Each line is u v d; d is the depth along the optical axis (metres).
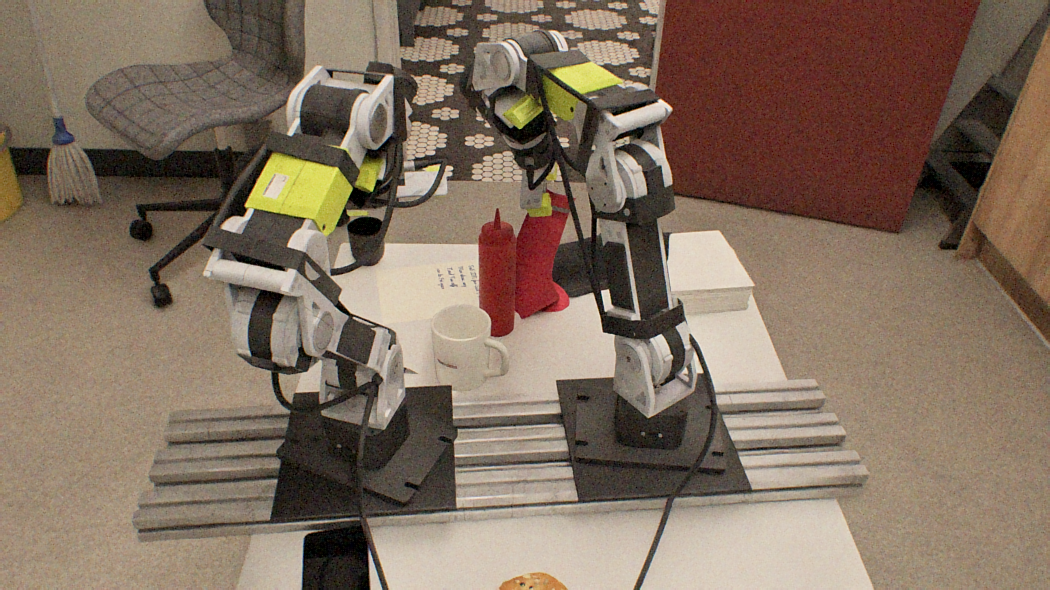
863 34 2.599
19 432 2.050
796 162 2.901
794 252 2.818
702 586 0.902
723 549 0.943
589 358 1.209
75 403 2.137
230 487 0.945
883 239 2.902
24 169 3.100
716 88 2.846
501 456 1.001
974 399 2.241
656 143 0.881
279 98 2.386
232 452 0.988
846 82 2.696
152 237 2.787
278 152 0.724
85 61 2.865
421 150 3.373
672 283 1.284
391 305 1.299
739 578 0.912
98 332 2.372
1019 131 2.475
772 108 2.822
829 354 2.379
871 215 2.921
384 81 0.760
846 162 2.844
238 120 2.267
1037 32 2.764
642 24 4.759
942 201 3.137
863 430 2.133
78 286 2.550
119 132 2.313
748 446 1.036
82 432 2.055
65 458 1.985
